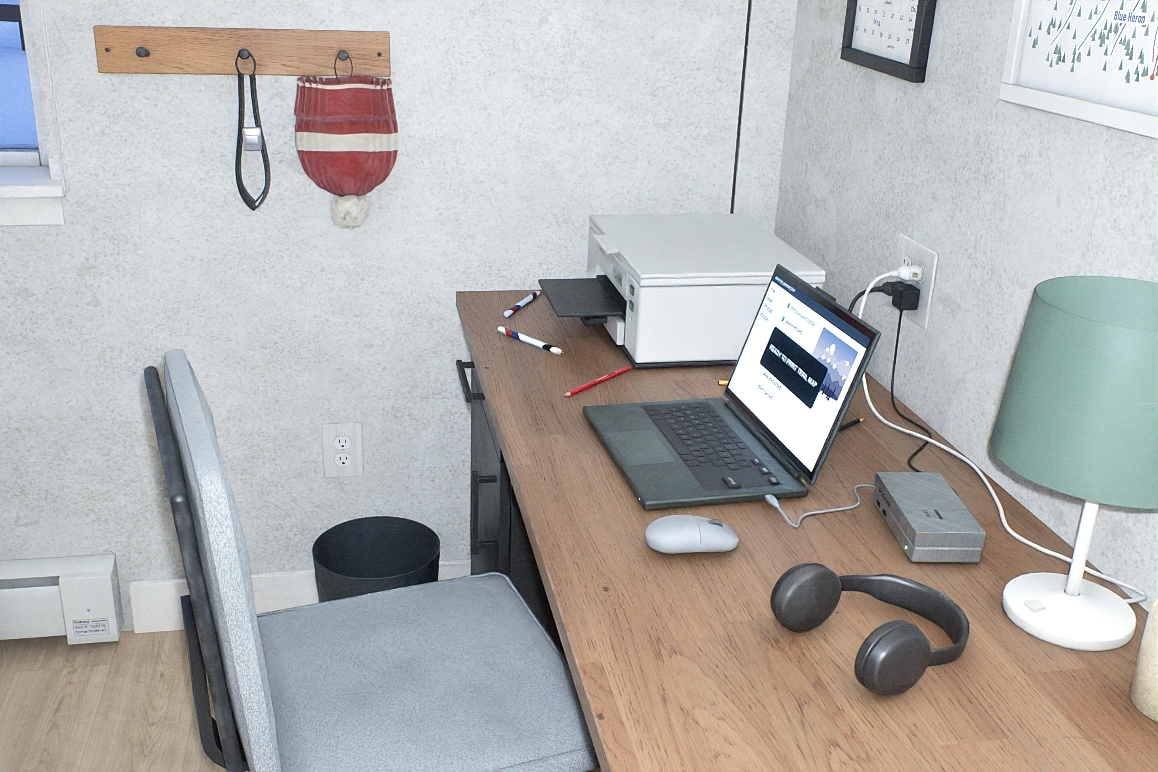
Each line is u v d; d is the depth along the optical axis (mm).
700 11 2215
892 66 1821
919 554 1355
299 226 2221
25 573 2330
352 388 2362
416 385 2386
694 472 1538
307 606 1762
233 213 2188
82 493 2335
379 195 2228
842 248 2082
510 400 1787
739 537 1407
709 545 1350
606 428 1664
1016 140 1531
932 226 1759
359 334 2323
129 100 2080
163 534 2401
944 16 1701
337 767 1415
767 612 1253
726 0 2217
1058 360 1108
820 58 2146
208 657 1253
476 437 2311
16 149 2215
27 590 2327
